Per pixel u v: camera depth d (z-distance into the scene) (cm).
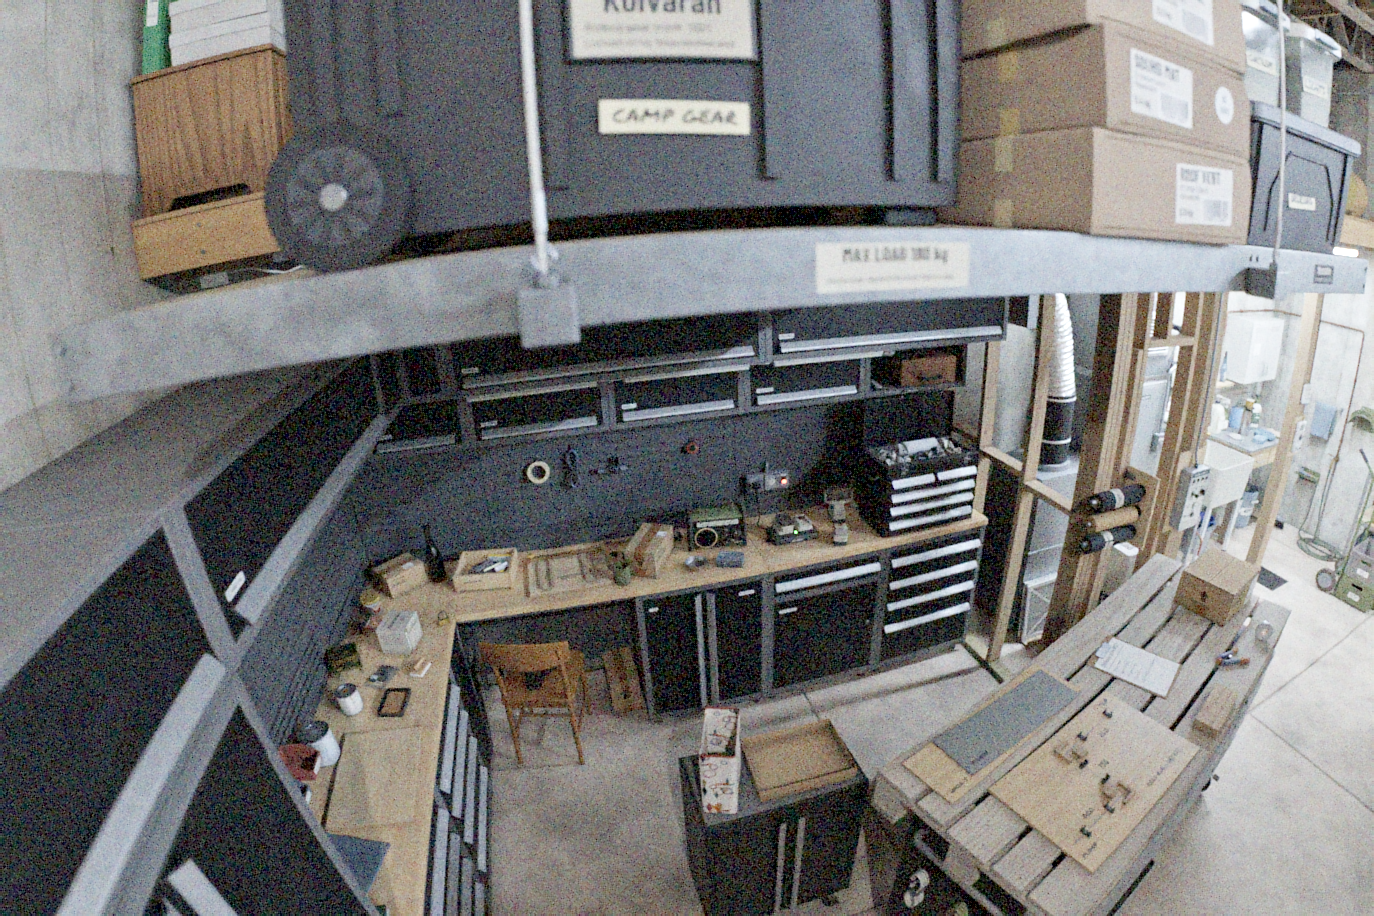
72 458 100.5
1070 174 70.8
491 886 227.9
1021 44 74.3
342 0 51.5
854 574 317.4
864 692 339.2
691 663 314.3
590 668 372.2
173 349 50.5
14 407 89.9
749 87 66.2
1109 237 72.3
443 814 182.7
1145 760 145.4
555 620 353.7
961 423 363.8
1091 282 73.7
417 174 60.5
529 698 287.4
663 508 339.8
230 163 141.3
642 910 218.9
